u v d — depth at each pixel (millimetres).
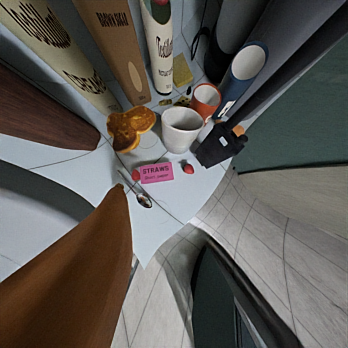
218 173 203
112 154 182
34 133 139
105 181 166
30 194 157
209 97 160
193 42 307
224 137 92
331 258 1020
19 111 127
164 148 200
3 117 126
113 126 153
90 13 139
